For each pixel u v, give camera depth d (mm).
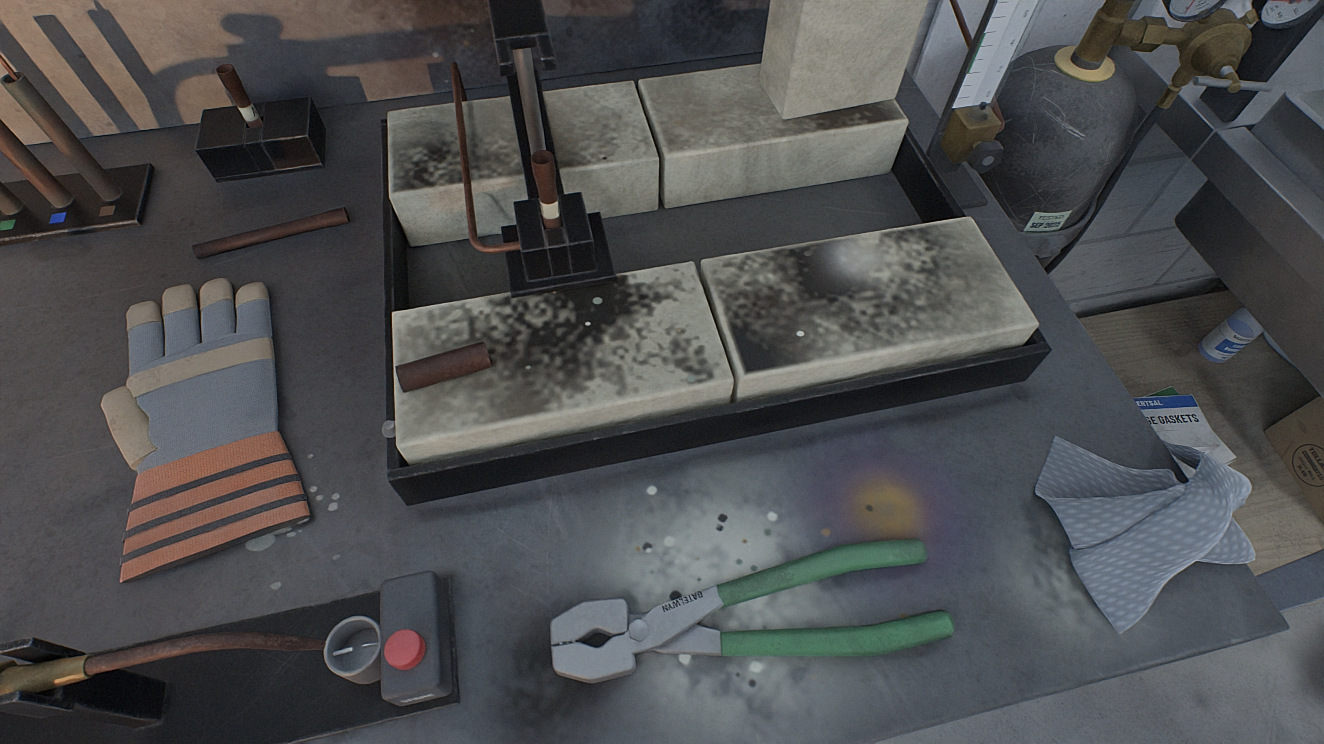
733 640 434
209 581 466
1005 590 469
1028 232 852
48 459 512
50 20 608
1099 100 741
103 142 701
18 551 475
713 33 760
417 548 479
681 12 732
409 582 428
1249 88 677
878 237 557
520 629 451
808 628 442
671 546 482
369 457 516
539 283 517
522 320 508
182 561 468
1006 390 554
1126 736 1226
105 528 485
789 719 425
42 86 651
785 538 486
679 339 500
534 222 507
